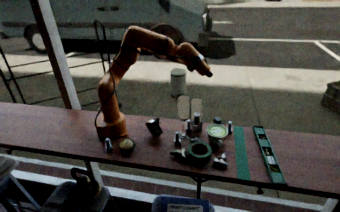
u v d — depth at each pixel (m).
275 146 0.950
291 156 0.896
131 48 0.824
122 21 4.844
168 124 1.114
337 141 0.967
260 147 0.929
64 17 5.094
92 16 4.934
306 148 0.934
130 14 4.724
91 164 1.585
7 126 1.139
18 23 5.430
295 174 0.815
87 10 4.885
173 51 0.913
